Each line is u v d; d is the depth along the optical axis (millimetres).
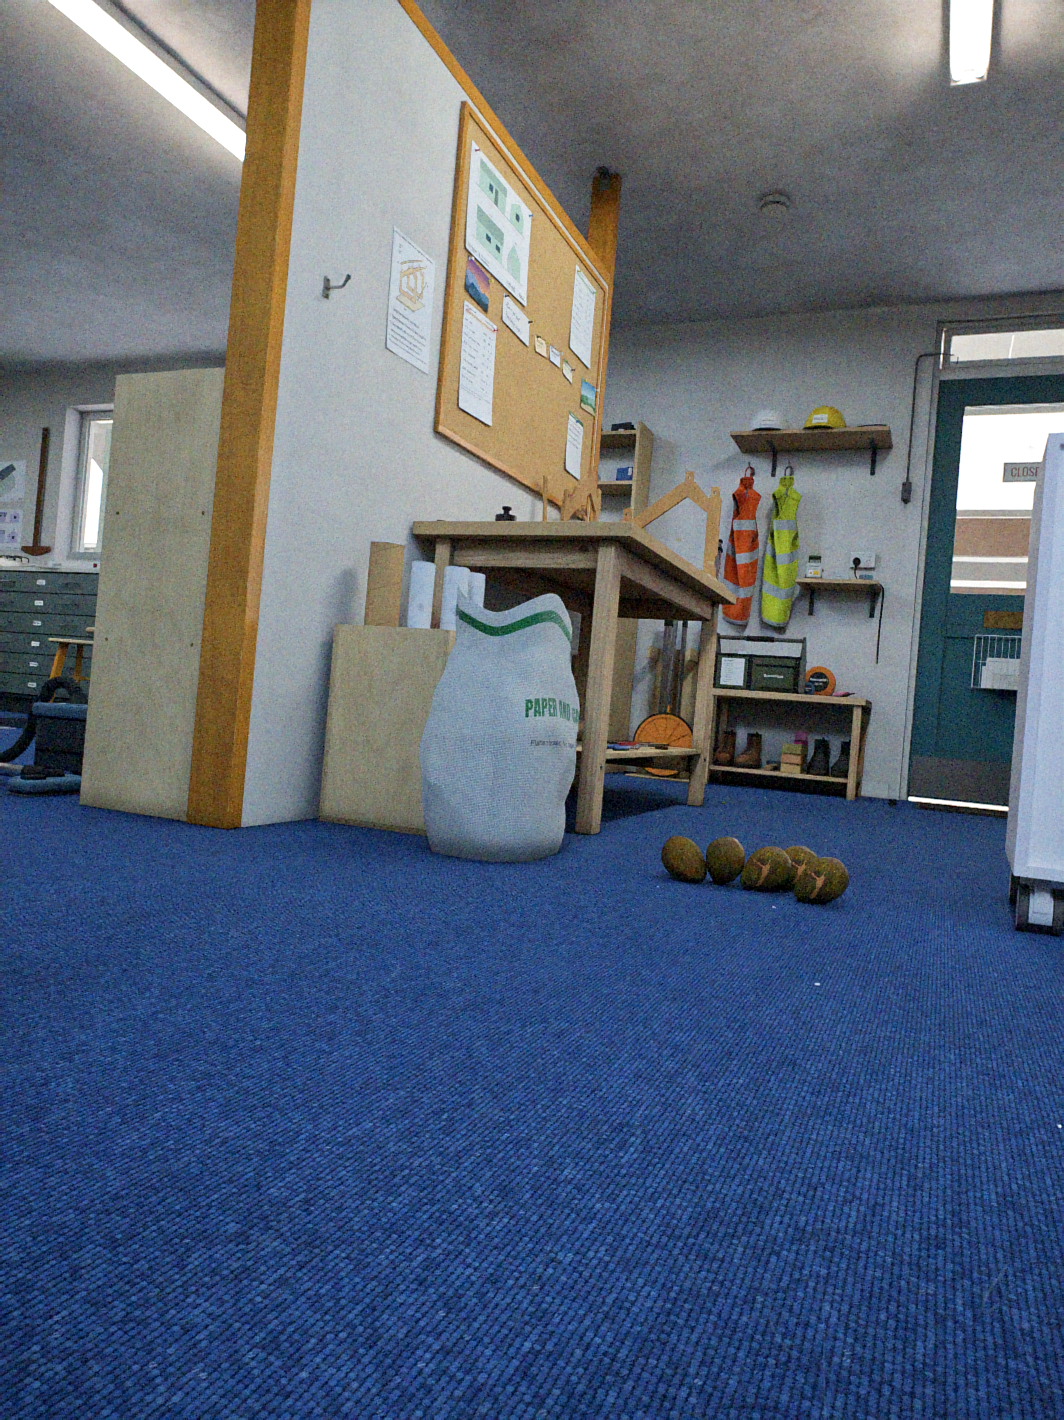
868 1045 946
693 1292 514
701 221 4124
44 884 1348
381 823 2174
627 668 5104
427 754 1872
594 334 3670
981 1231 603
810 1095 804
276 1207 563
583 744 2395
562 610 1972
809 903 1694
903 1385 454
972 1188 660
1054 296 4516
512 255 2975
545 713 1886
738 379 5073
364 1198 581
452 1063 809
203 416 2076
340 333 2224
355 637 2220
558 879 1725
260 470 2000
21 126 3828
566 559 2456
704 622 3442
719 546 4889
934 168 3602
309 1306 475
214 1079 737
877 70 3097
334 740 2230
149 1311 462
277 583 2082
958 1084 859
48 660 5897
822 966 1248
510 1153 655
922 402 4722
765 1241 570
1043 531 1557
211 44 3240
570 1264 530
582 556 2439
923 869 2260
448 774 1851
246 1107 693
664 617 3521
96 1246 510
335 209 2173
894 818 3608
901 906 1740
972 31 2827
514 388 3063
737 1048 905
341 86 2160
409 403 2519
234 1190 578
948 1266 560
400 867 1714
